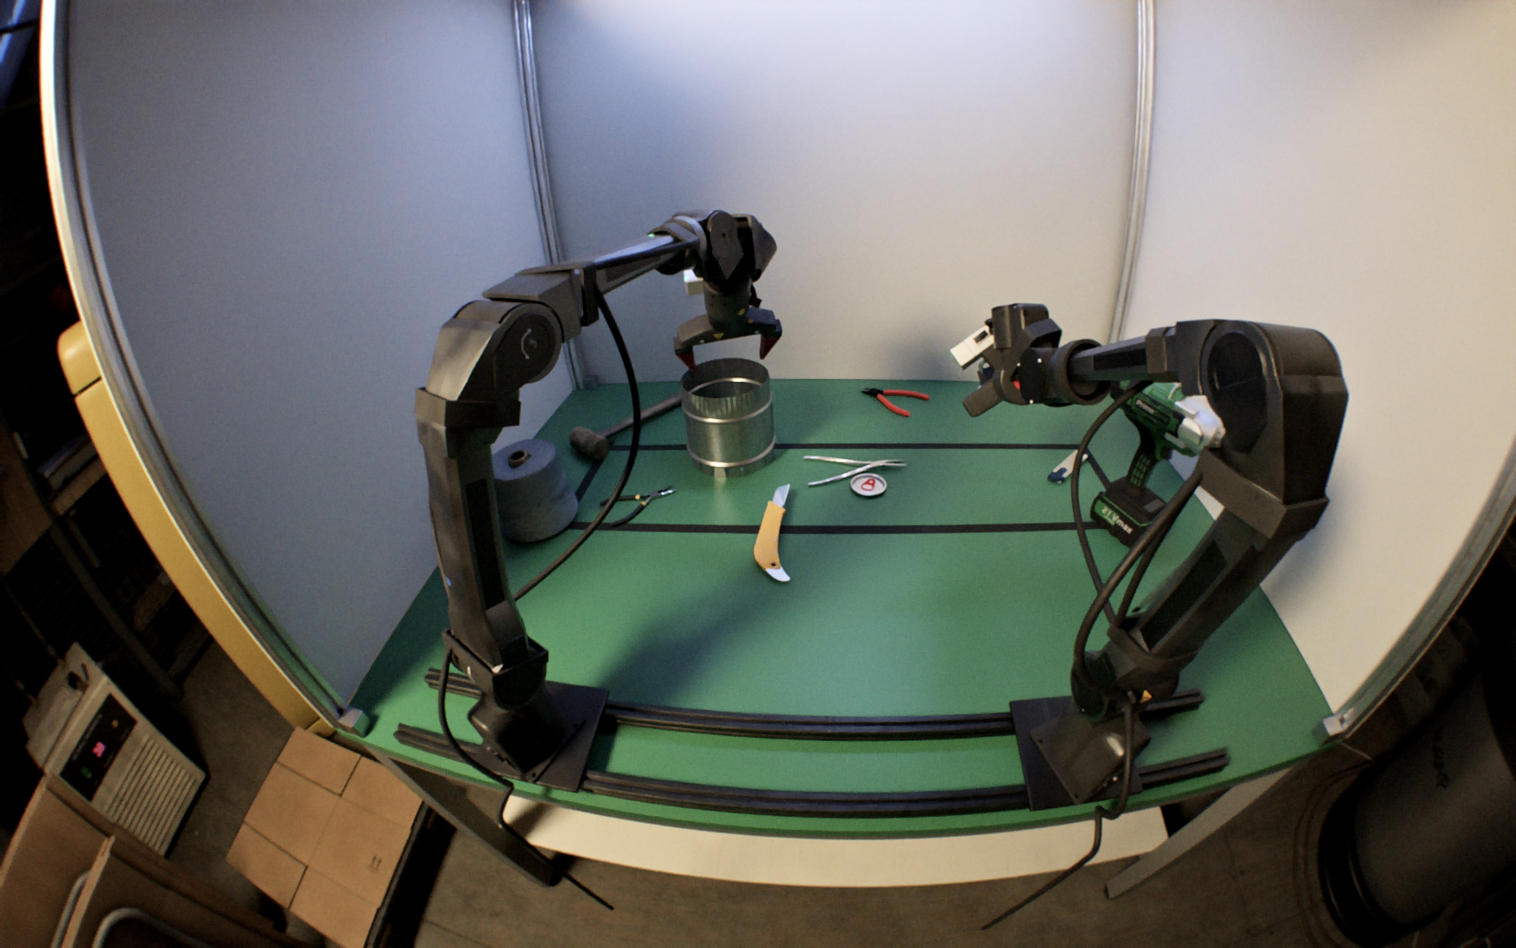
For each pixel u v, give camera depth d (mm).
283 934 548
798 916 870
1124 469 884
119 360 232
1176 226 792
